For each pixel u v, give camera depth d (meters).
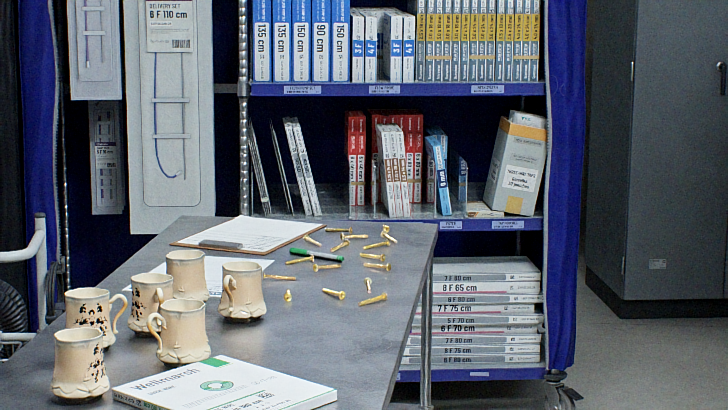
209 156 4.164
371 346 2.256
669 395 4.645
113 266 4.776
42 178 4.010
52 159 4.012
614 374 4.858
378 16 4.330
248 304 2.368
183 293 2.444
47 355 2.195
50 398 1.996
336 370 2.132
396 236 3.059
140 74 4.102
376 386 2.060
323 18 4.068
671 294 5.487
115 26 4.070
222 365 2.099
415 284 2.650
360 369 2.138
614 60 5.573
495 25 4.140
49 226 4.043
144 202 4.174
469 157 4.820
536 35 4.152
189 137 4.142
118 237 4.759
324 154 4.768
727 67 5.326
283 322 2.388
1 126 3.976
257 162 4.350
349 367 2.147
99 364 1.979
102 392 1.978
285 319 2.406
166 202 4.180
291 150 4.183
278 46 4.071
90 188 4.718
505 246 4.893
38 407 1.959
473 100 4.782
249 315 2.370
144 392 1.975
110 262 4.772
